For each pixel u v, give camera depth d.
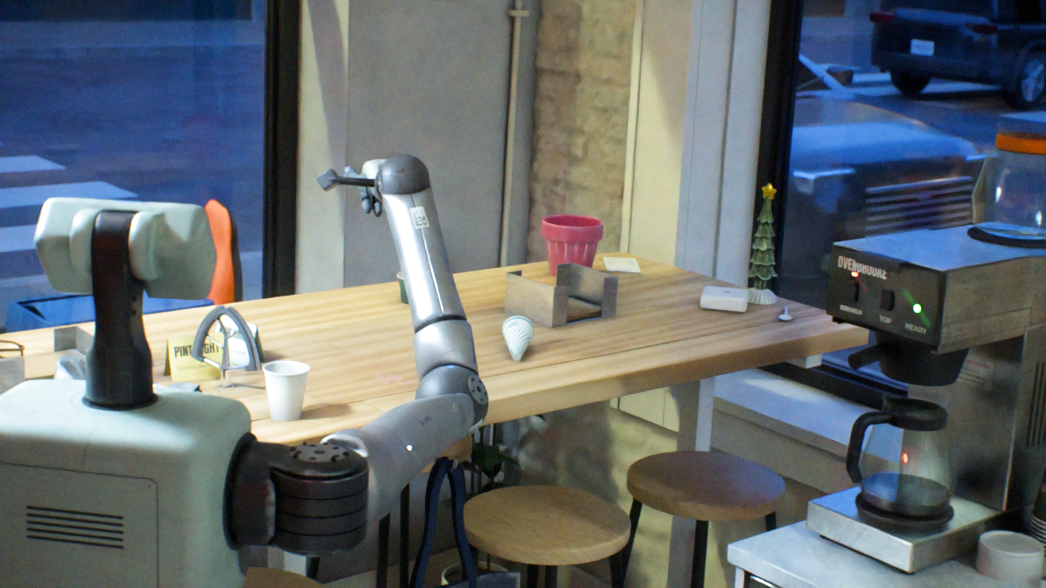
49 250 1.642
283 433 2.424
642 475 3.217
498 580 2.801
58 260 1.655
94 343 1.647
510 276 3.186
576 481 4.229
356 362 2.815
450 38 3.969
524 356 2.908
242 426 1.676
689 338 3.094
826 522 2.469
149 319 3.025
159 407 1.671
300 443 2.408
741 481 3.212
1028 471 2.509
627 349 2.991
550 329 3.104
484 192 4.145
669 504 3.093
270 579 2.637
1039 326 2.439
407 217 2.083
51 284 1.697
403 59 3.890
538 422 4.317
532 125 4.203
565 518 2.968
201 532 1.591
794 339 3.130
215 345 2.691
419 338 2.019
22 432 1.596
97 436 1.587
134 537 1.595
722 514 3.072
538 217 4.226
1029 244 2.460
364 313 3.151
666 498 3.100
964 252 2.376
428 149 3.997
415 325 2.040
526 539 2.860
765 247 3.379
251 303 3.183
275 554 2.901
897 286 2.310
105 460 1.582
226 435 1.632
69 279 1.682
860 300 2.367
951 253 2.364
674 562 3.648
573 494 3.092
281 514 1.640
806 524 2.503
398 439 1.784
